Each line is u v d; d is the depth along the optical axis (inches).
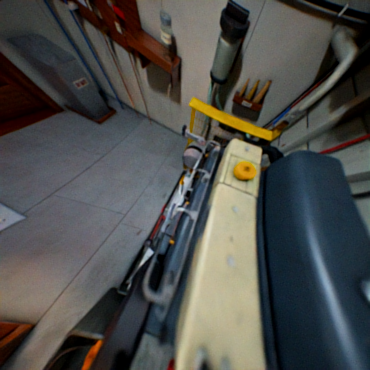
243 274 8.73
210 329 7.35
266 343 10.38
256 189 12.42
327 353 7.50
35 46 40.80
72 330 22.18
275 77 32.61
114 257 33.36
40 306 29.30
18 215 33.87
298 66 30.68
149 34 35.24
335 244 9.01
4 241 32.20
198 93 40.41
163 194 43.21
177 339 7.81
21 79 40.61
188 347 7.01
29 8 39.90
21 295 29.56
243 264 8.98
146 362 15.68
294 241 9.84
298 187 11.55
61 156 41.89
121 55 42.31
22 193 36.19
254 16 27.70
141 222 37.67
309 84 32.47
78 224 35.01
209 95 34.09
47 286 30.30
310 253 9.03
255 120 41.34
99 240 34.25
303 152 13.41
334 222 9.81
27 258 31.52
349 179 15.86
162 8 31.43
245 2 27.07
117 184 41.34
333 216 10.04
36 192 36.70
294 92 33.97
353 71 24.68
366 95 18.67
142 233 36.51
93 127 49.04
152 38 35.00
